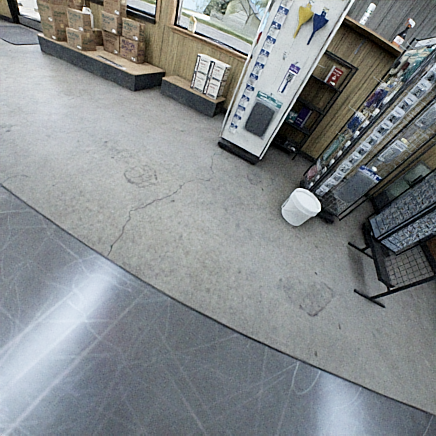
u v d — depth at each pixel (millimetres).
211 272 1199
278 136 2855
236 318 1064
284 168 2470
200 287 1112
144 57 2701
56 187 1164
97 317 100
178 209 1426
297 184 2322
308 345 1090
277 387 107
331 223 1999
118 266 123
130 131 1839
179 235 1288
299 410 102
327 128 2562
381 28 1630
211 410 90
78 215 1107
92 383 81
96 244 1043
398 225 1680
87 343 90
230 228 1486
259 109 1740
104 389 81
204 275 1170
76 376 80
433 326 1596
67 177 1244
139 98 2386
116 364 90
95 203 1204
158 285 1033
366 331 1296
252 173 2102
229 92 2737
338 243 1867
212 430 84
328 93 2264
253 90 1663
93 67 2407
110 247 1064
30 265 102
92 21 2427
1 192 120
